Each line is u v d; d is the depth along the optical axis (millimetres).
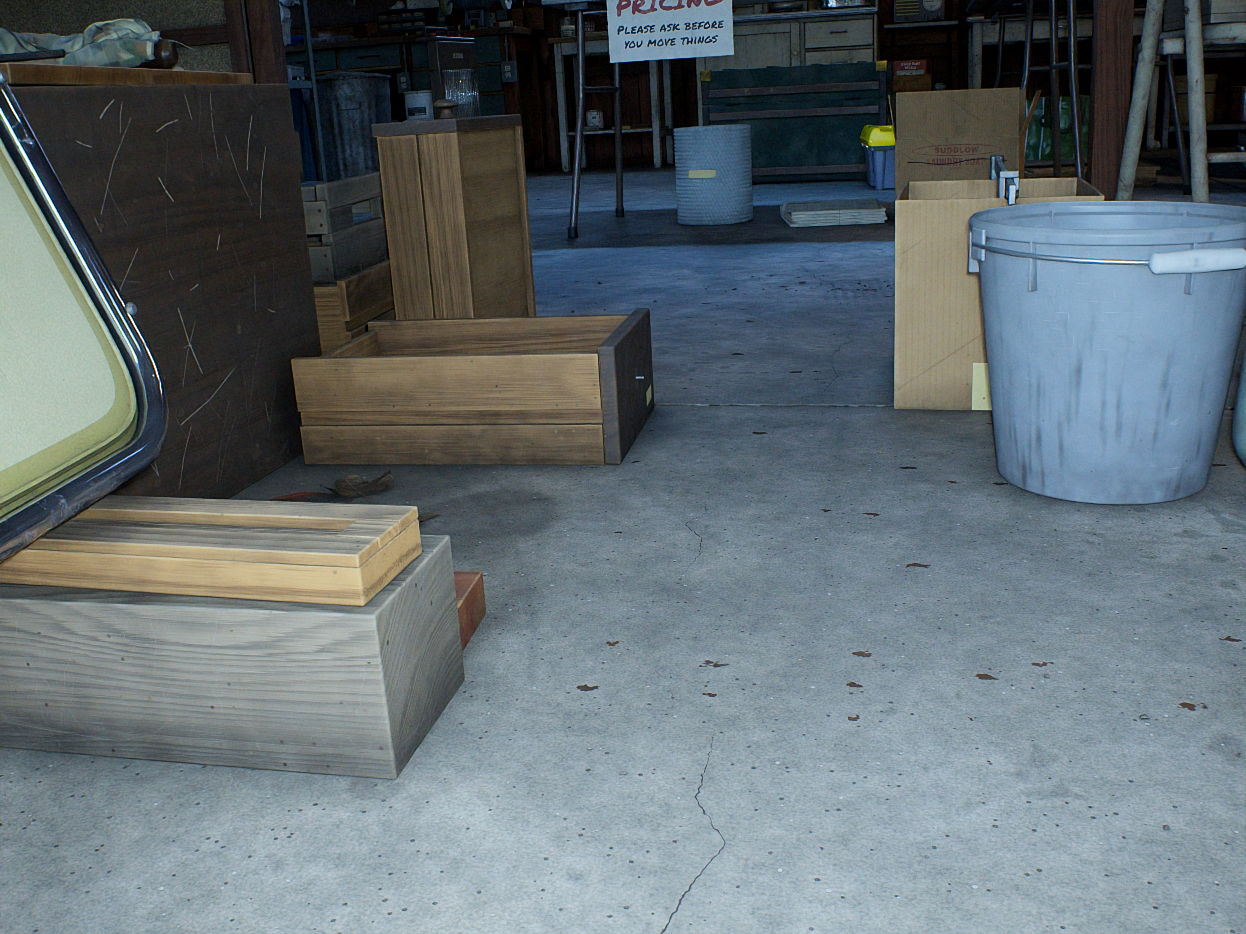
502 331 1556
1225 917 558
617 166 4123
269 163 1359
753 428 1446
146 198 1139
